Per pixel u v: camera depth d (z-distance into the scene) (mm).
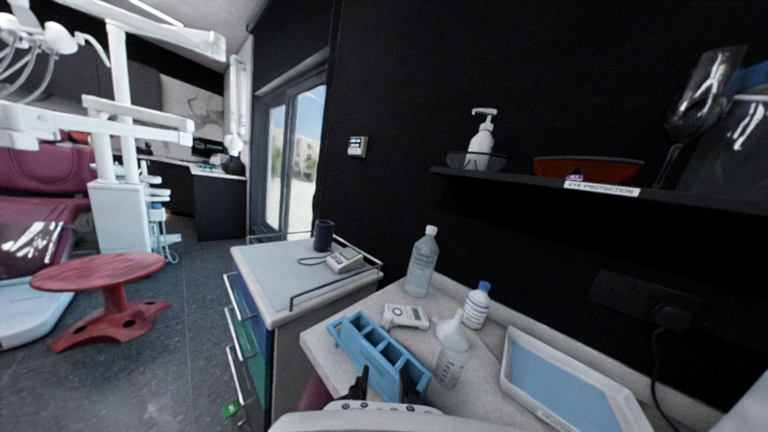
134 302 1166
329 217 1118
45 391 723
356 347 303
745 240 270
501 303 524
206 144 3117
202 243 2239
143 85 2476
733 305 280
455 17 564
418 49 657
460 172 427
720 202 209
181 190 2779
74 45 930
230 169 2302
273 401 498
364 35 836
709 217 268
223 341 1122
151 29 993
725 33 270
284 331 452
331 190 1087
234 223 2485
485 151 441
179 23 2058
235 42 2260
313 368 588
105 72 2224
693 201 223
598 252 390
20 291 949
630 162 268
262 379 485
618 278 367
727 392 283
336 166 1040
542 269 457
